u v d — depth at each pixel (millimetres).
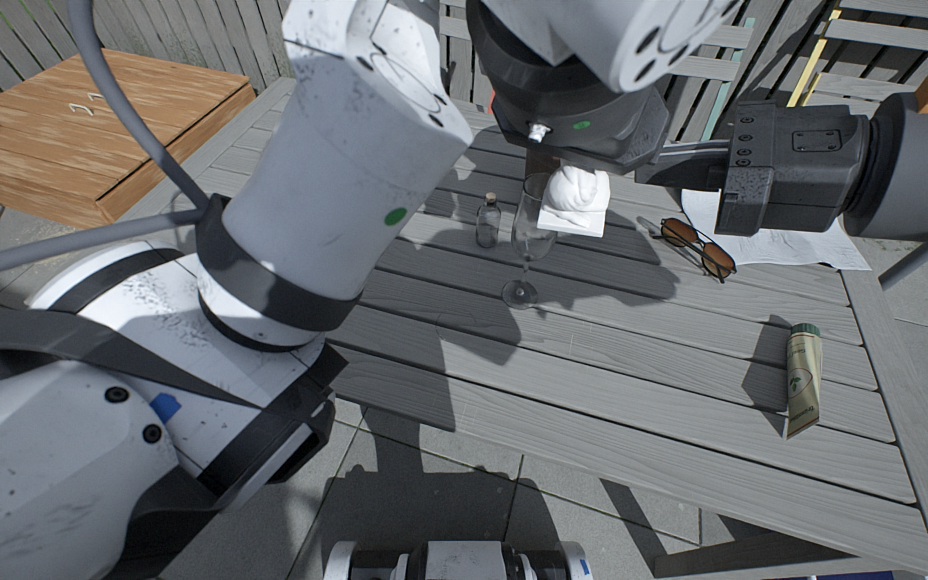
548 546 1090
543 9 118
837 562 564
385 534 1100
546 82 169
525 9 129
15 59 2066
